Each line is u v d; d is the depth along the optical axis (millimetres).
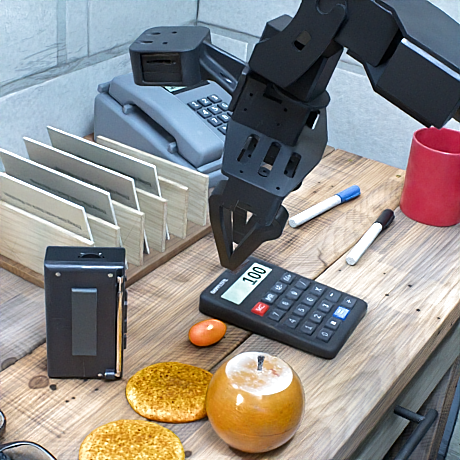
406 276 945
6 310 835
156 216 914
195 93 1212
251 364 686
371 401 759
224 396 664
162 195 951
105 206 839
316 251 977
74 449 681
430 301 905
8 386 739
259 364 674
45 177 871
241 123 574
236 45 1333
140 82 567
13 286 871
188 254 951
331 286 916
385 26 495
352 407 750
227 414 660
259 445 665
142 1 1227
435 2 1130
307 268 945
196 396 733
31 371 759
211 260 944
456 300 911
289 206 1066
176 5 1299
